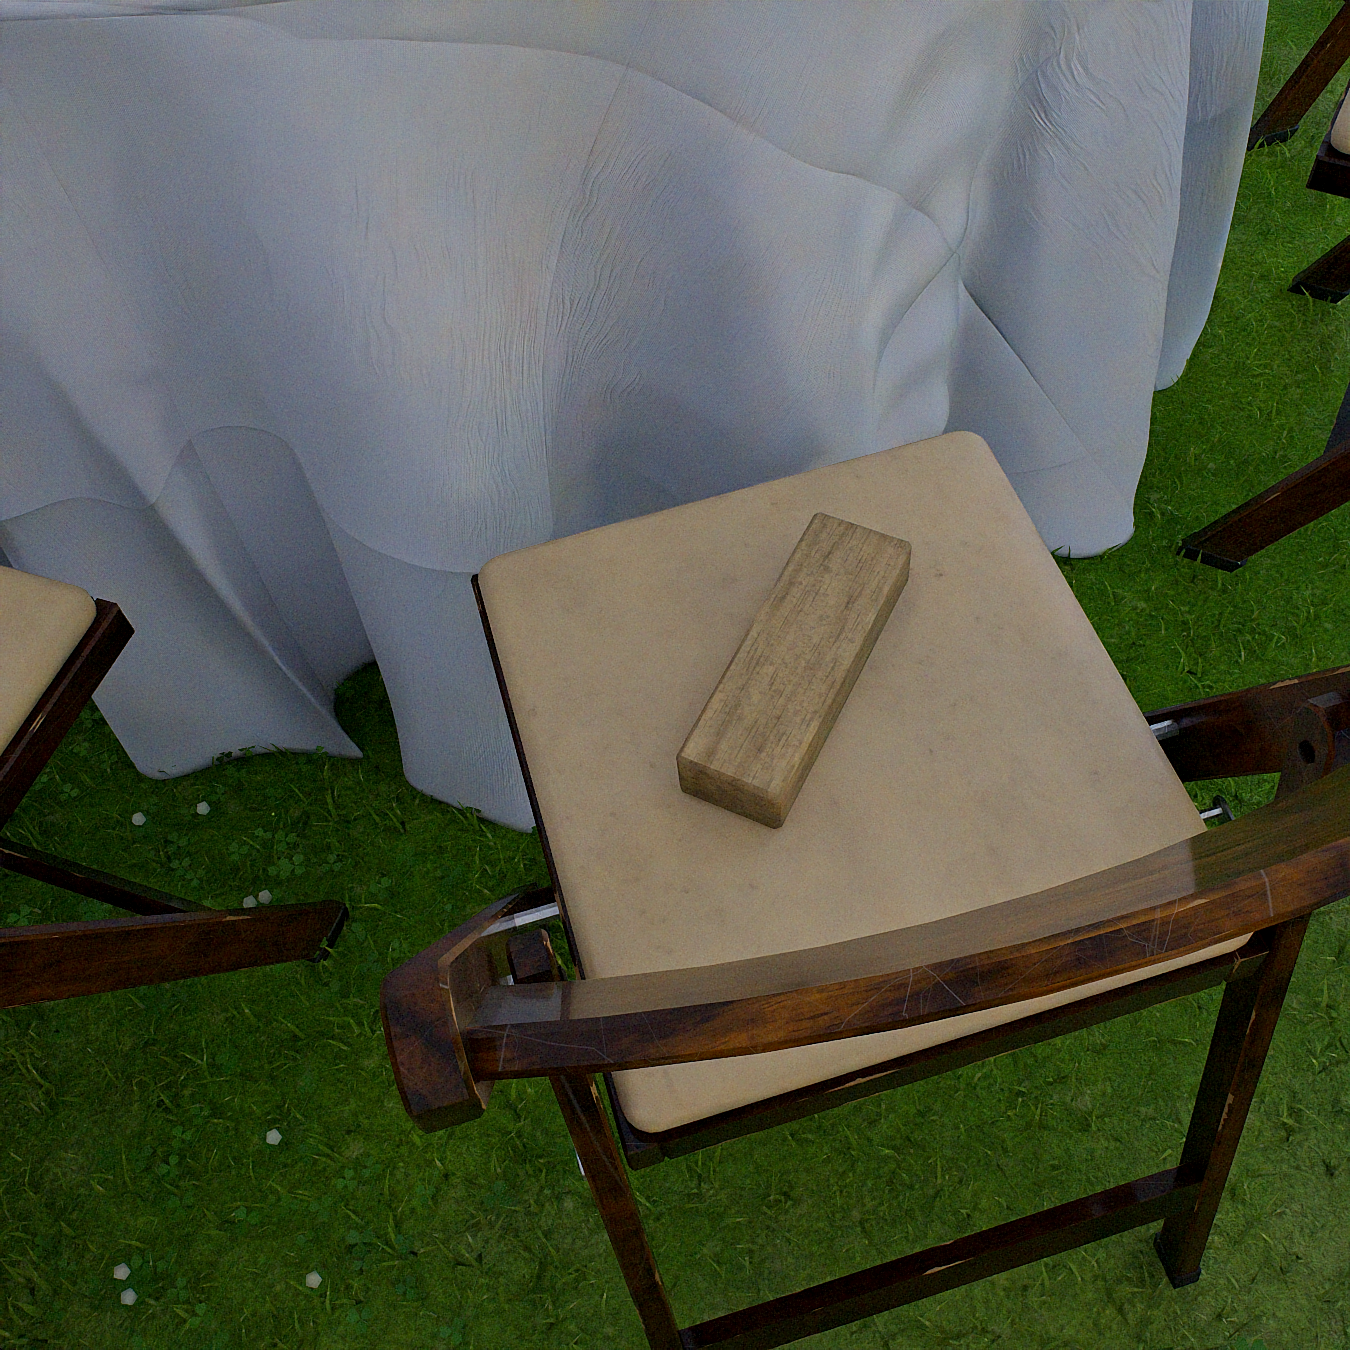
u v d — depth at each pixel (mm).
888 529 886
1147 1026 1170
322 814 1330
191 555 1107
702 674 836
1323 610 1367
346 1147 1165
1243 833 493
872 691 820
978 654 829
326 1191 1146
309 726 1325
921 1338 1053
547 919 805
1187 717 826
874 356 1076
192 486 1112
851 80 874
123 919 972
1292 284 1624
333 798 1350
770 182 886
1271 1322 1041
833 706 787
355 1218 1118
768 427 1037
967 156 1000
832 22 831
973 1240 935
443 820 1321
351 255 853
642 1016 406
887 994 402
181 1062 1216
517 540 1059
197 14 749
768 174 882
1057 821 766
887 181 970
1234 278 1648
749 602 862
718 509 907
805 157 883
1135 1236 1081
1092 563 1436
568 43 803
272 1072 1205
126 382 1007
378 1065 1201
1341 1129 1113
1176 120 1082
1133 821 763
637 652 848
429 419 946
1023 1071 1158
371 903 1286
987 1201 1104
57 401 973
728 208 903
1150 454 1510
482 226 874
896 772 790
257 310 911
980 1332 1052
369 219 839
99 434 1001
